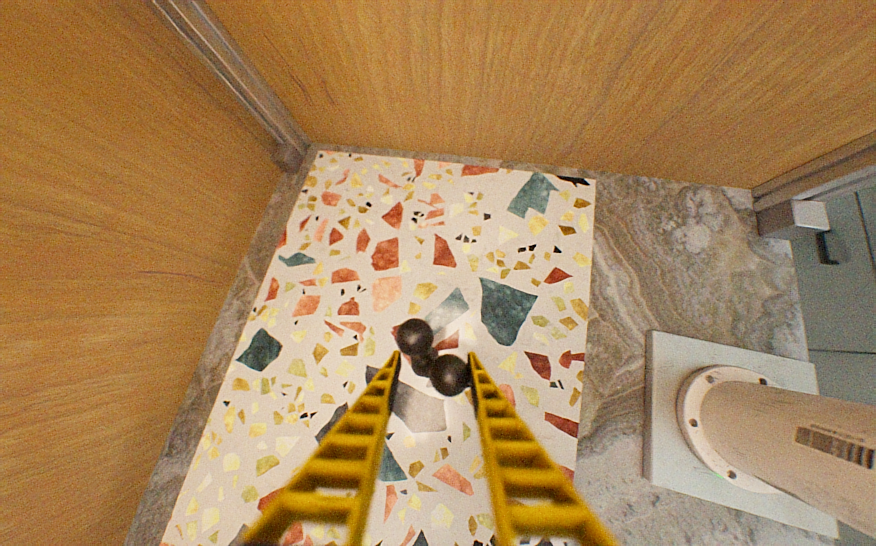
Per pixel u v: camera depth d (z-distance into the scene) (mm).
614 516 230
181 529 278
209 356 341
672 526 222
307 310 337
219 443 301
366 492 86
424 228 347
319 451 97
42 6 168
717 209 300
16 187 174
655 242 300
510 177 352
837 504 141
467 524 243
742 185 299
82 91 194
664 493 230
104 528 264
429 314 311
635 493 233
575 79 232
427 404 281
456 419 273
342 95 317
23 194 177
